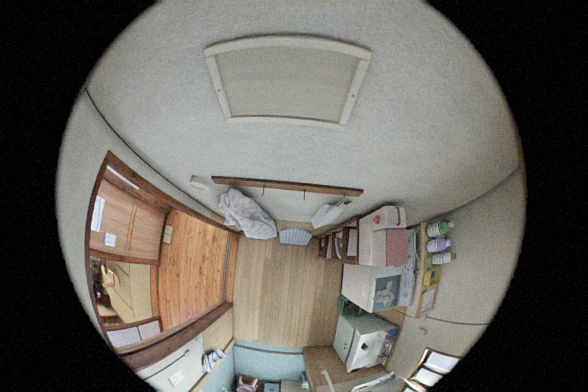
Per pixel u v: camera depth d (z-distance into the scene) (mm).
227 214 662
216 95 216
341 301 1512
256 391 788
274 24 100
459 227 552
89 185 133
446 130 187
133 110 185
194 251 1833
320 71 164
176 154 401
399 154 316
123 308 988
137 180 399
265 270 1806
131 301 1190
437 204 584
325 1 57
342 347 1056
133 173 370
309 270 1821
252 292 1681
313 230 1539
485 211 312
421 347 365
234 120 263
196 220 2010
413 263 954
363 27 84
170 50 97
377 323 1039
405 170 374
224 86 193
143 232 1409
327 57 139
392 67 129
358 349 791
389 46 98
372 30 84
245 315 1540
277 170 472
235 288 1686
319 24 96
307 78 179
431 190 455
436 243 639
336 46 118
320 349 1278
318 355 1129
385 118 230
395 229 548
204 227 1979
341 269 1824
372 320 1145
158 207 1729
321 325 1509
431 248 678
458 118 139
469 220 461
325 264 1852
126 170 327
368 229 712
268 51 137
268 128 304
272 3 65
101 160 183
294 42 120
